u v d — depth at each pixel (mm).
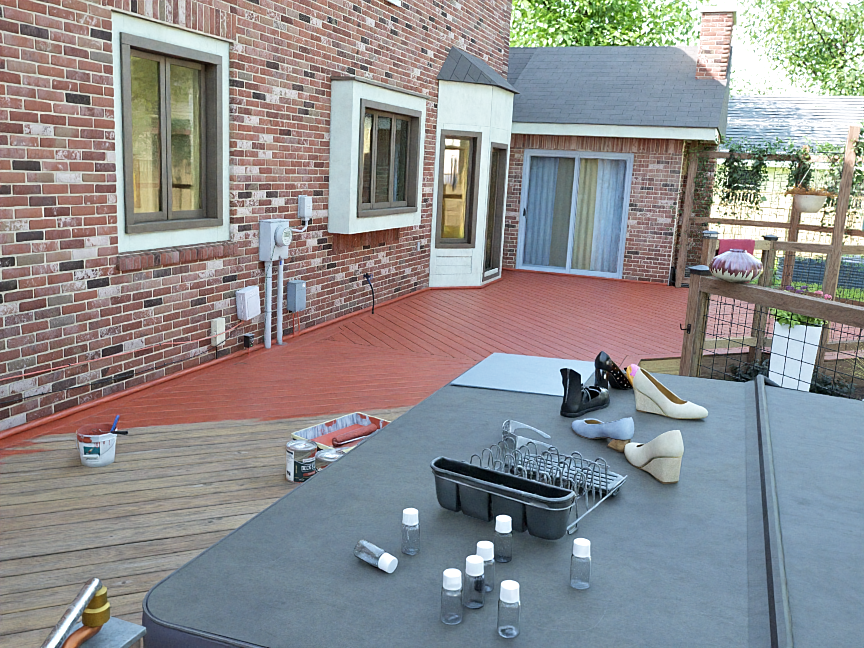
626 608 1368
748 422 2423
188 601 1377
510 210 13471
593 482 1741
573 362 3170
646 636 1286
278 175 7168
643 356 7655
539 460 1999
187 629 1292
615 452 2147
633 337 8531
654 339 8482
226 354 6736
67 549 3422
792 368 6823
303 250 7737
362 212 8233
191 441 4788
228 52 6340
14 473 4190
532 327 8793
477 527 1675
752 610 1364
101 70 5075
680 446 1899
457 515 1734
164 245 5903
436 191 10822
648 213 12645
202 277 6305
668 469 1916
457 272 11224
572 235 13222
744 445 2226
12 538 3501
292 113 7263
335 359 6937
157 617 1327
